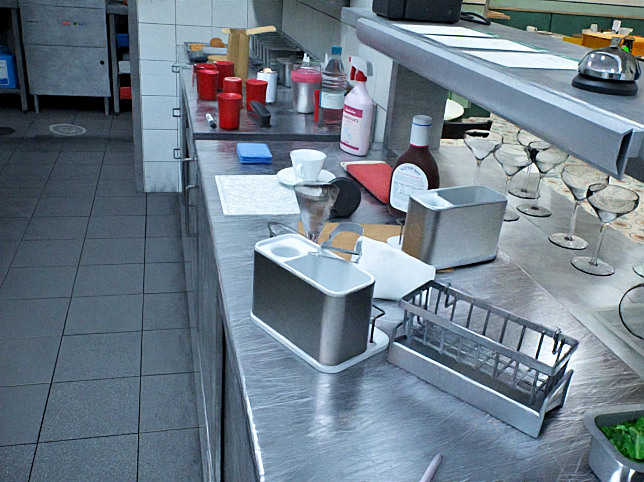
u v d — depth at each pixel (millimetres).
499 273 1250
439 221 1182
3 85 5222
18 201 3648
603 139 694
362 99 1828
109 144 4755
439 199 1237
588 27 8267
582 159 751
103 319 2616
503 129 6201
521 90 850
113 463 1914
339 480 728
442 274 1226
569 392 916
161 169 3893
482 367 918
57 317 2603
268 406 835
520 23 8024
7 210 3523
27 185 3881
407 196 1420
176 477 1885
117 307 2708
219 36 3646
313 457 758
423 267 1111
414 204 1211
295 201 1500
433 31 1354
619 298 1195
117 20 5735
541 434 828
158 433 2045
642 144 677
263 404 838
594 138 708
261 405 836
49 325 2546
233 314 1033
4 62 5151
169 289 2881
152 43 3578
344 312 875
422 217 1194
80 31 5162
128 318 2638
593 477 765
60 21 5097
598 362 992
